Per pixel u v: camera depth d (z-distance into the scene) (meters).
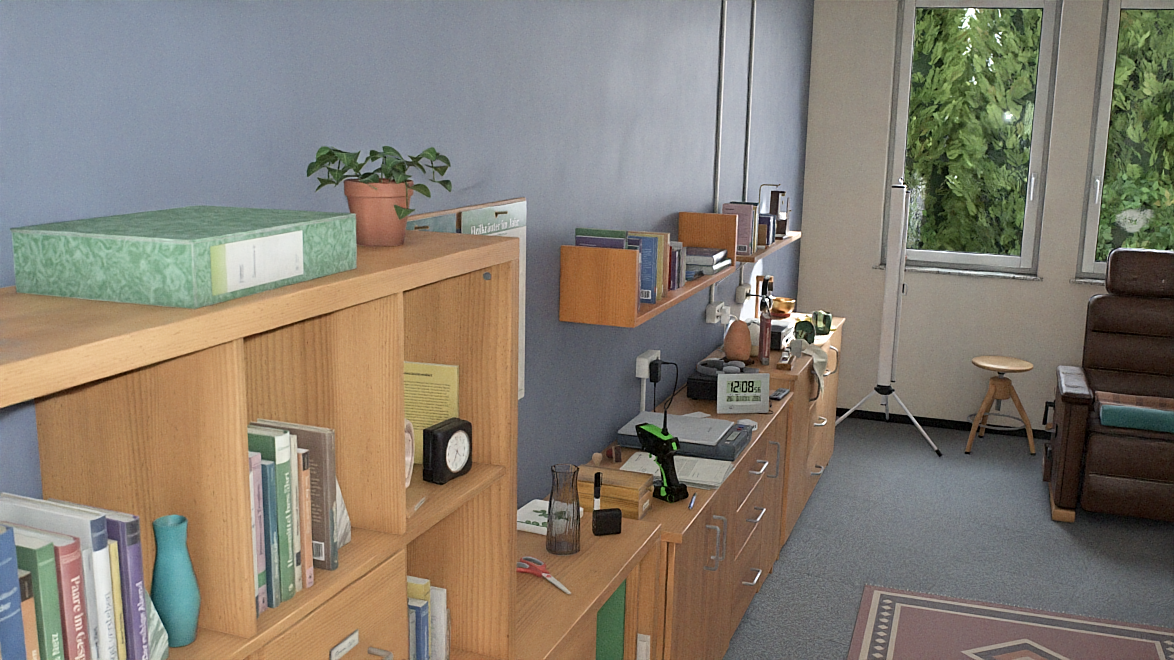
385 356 1.587
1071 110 6.046
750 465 3.721
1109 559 4.660
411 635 1.752
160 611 1.256
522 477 2.934
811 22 6.400
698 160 4.312
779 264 6.123
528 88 2.739
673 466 3.093
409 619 1.744
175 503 1.306
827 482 5.589
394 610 1.619
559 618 2.267
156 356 1.098
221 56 1.664
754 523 3.891
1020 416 6.440
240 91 1.714
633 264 2.969
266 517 1.362
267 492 1.355
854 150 6.501
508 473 1.963
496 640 2.037
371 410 1.612
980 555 4.687
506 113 2.633
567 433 3.223
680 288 3.543
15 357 0.953
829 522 5.041
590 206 3.229
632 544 2.664
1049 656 3.791
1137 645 3.875
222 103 1.677
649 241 3.221
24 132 1.336
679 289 3.523
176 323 1.121
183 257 1.185
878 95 6.396
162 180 1.571
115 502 1.341
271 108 1.791
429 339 1.970
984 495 5.437
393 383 1.590
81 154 1.425
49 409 1.352
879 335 6.646
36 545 1.028
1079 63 5.988
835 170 6.561
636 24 3.466
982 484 5.601
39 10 1.338
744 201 5.113
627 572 2.563
